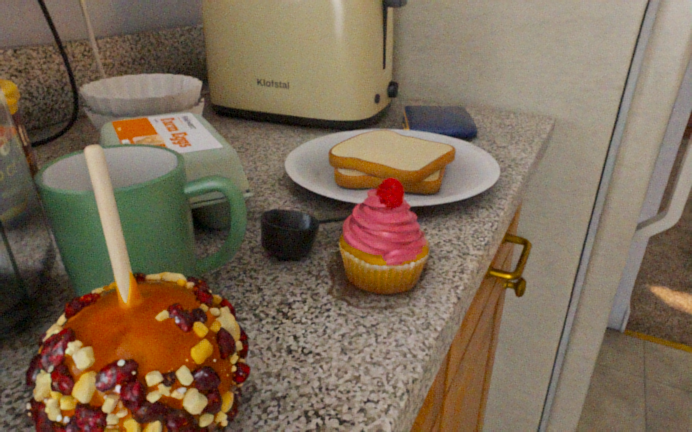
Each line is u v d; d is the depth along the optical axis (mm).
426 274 382
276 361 298
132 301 212
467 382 697
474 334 641
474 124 669
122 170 348
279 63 675
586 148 809
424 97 890
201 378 204
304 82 674
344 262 363
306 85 675
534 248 918
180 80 632
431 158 519
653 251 2244
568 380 1003
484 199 503
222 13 677
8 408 268
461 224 455
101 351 197
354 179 509
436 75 865
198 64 917
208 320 222
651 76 732
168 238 309
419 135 632
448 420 590
